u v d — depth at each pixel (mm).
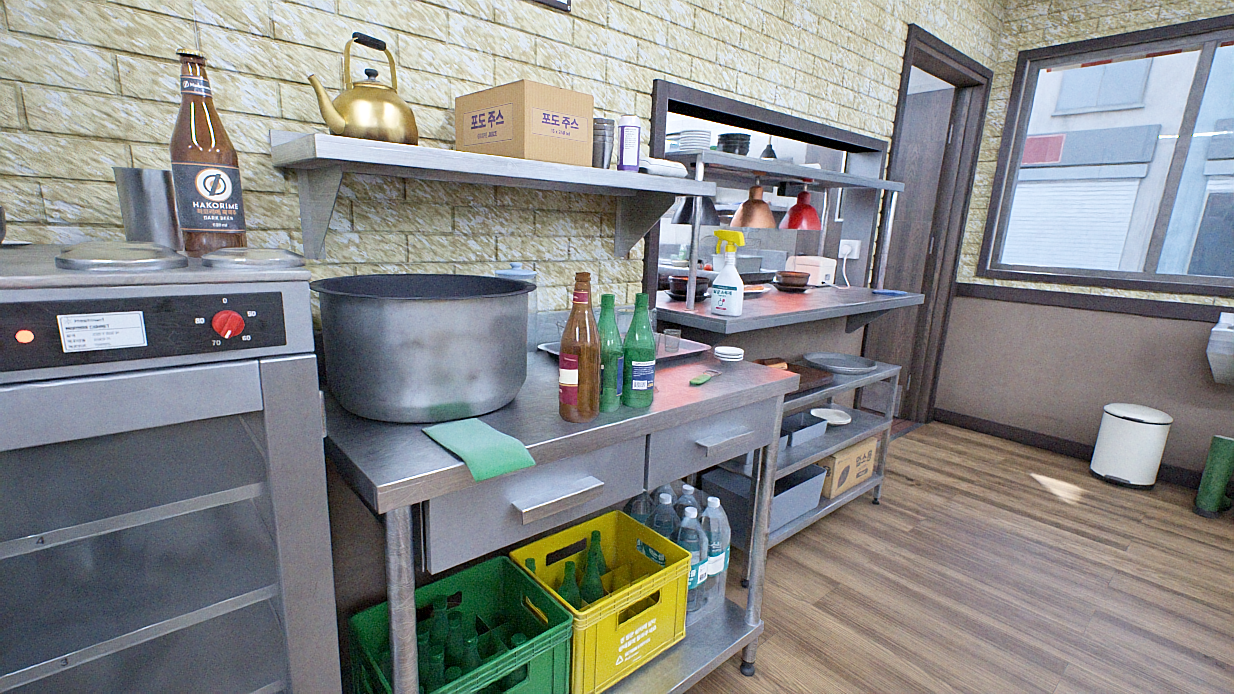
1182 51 3520
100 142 917
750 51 1887
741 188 2336
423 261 1297
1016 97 3200
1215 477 2529
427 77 1223
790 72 2045
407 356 883
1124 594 1984
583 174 1174
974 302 3488
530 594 1278
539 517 881
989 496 2677
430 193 1275
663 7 1607
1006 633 1760
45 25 855
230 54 999
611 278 1677
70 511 676
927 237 3464
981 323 3473
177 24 948
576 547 1801
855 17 2246
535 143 1096
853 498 2353
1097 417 3116
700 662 1373
